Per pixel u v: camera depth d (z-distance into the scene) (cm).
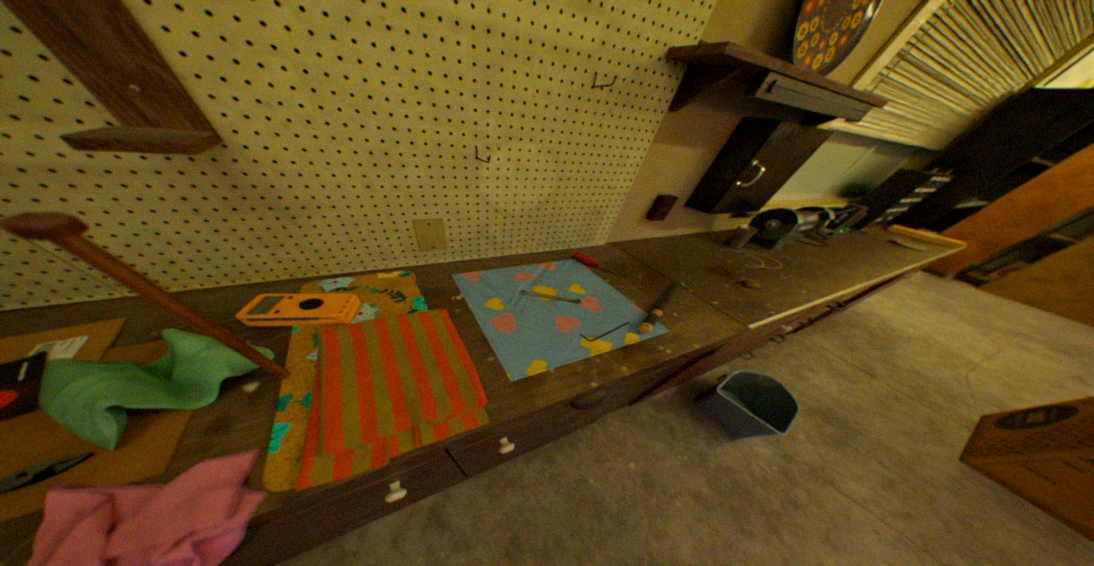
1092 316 267.8
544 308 64.9
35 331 44.3
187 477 30.2
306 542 64.0
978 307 276.2
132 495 29.2
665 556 88.8
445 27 40.4
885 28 75.2
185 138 33.4
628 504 99.6
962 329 235.1
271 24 34.3
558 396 45.5
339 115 43.6
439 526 88.5
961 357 200.4
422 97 45.9
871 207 161.9
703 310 72.4
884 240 153.8
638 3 47.2
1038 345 227.5
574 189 74.5
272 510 29.9
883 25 74.2
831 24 63.4
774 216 107.6
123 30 30.0
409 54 41.2
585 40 48.5
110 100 33.2
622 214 94.7
